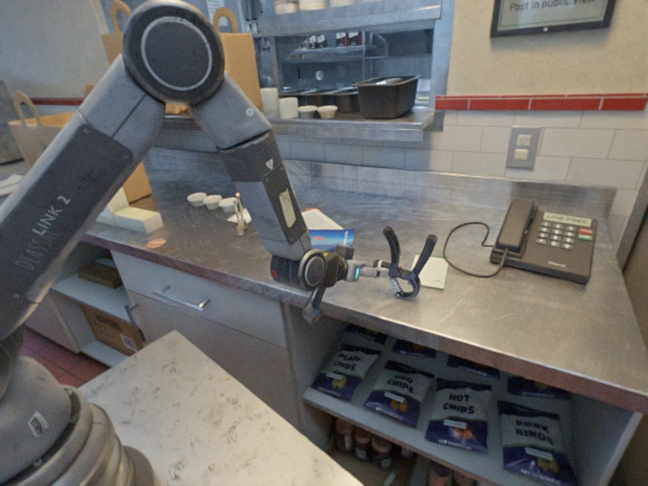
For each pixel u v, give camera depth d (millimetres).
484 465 818
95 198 320
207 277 918
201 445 607
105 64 1680
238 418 647
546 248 803
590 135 924
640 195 926
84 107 295
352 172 1263
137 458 550
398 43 3790
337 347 1166
